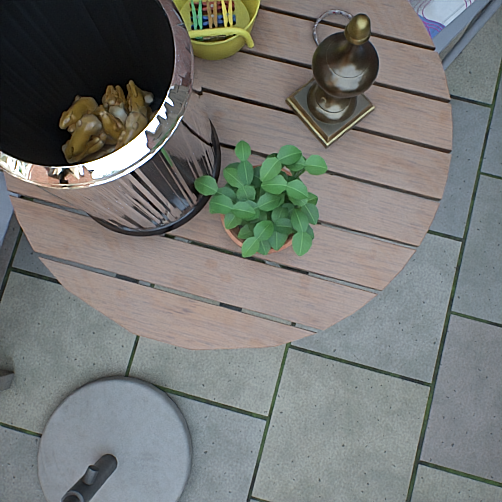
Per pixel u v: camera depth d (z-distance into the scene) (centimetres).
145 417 130.6
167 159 46.5
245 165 54.2
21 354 139.6
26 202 71.4
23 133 54.3
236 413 136.6
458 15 102.2
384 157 71.3
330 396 136.8
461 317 139.0
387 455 134.6
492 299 139.5
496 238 141.7
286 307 68.8
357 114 70.1
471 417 135.4
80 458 128.0
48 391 138.2
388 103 72.4
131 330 68.8
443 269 140.8
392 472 134.0
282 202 53.8
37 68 54.9
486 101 147.0
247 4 73.2
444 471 133.9
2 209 101.5
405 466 134.1
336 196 70.7
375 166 71.2
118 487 126.7
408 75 72.9
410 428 135.4
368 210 70.4
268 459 134.9
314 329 139.2
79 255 70.2
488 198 143.2
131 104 65.7
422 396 136.4
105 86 66.7
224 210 51.7
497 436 134.7
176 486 129.2
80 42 56.3
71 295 141.5
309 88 70.7
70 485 128.2
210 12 72.0
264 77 73.2
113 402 131.3
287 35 74.0
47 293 141.7
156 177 48.2
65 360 139.2
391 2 74.4
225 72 73.4
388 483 133.6
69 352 139.5
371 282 69.1
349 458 134.6
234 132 72.2
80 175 41.0
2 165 41.5
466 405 135.9
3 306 141.5
